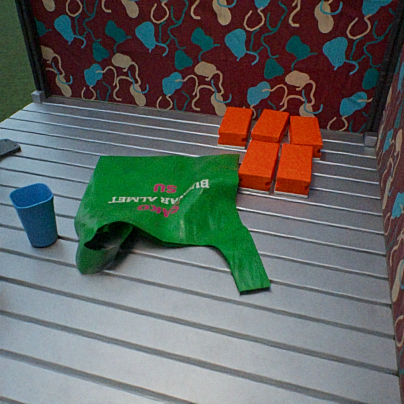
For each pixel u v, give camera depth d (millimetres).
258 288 665
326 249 740
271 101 1110
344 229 785
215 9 1013
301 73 1046
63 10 1120
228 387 530
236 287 666
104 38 1135
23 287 662
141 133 1093
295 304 639
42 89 1252
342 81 1030
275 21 992
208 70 1107
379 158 961
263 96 1108
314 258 721
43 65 1227
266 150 934
